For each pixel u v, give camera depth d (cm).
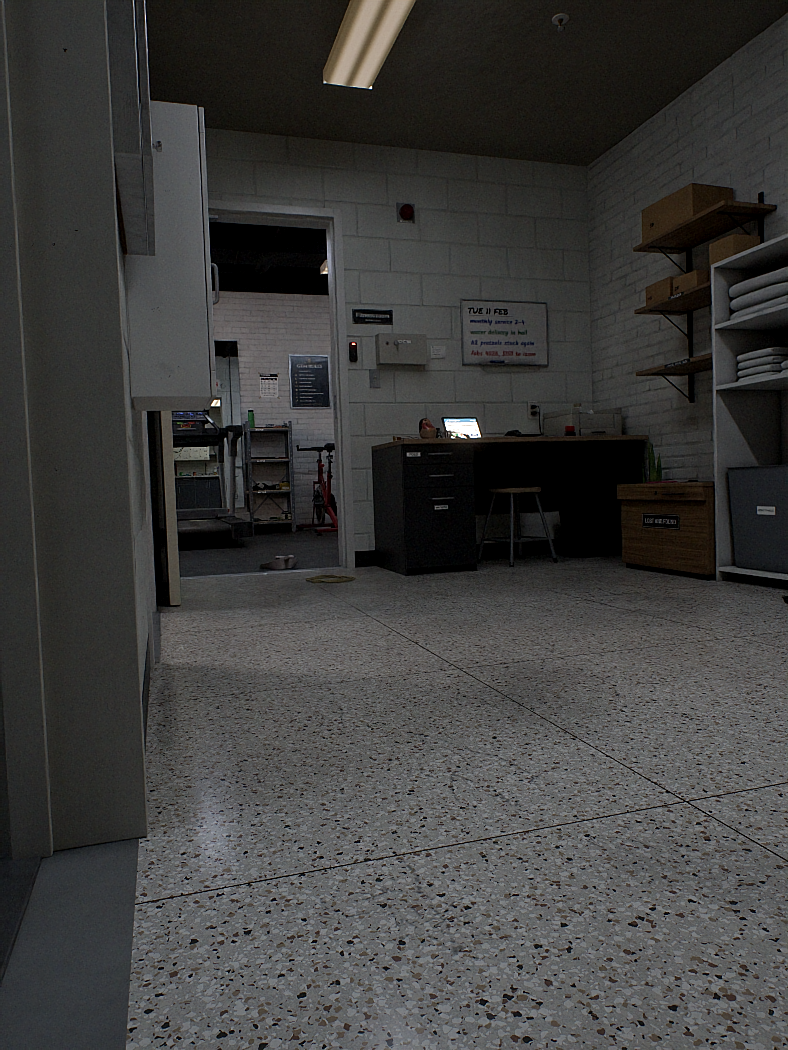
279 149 445.3
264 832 109.6
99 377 105.6
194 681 198.8
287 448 906.7
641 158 449.8
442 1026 69.1
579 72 388.1
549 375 502.4
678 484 364.0
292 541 720.4
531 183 493.9
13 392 101.1
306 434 914.2
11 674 102.2
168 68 370.9
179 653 234.3
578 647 222.7
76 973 78.7
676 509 369.7
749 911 85.5
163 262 169.6
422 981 75.4
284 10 329.3
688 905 87.1
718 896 88.7
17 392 101.3
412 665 207.8
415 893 91.8
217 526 659.3
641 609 282.7
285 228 666.8
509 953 79.4
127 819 108.7
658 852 99.6
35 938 85.2
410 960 78.9
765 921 83.5
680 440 428.0
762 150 361.1
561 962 77.6
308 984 75.6
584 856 99.3
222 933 84.9
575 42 361.3
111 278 105.6
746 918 84.1
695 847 100.6
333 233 457.7
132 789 108.7
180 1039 68.6
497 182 487.2
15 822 103.0
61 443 104.4
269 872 98.1
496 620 270.8
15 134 101.5
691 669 192.8
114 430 106.4
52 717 105.3
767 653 206.9
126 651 107.9
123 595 107.5
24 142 101.9
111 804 108.0
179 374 171.5
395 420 471.9
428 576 407.7
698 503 354.3
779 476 315.0
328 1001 73.0
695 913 85.5
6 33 100.8
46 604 104.6
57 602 105.0
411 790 122.7
